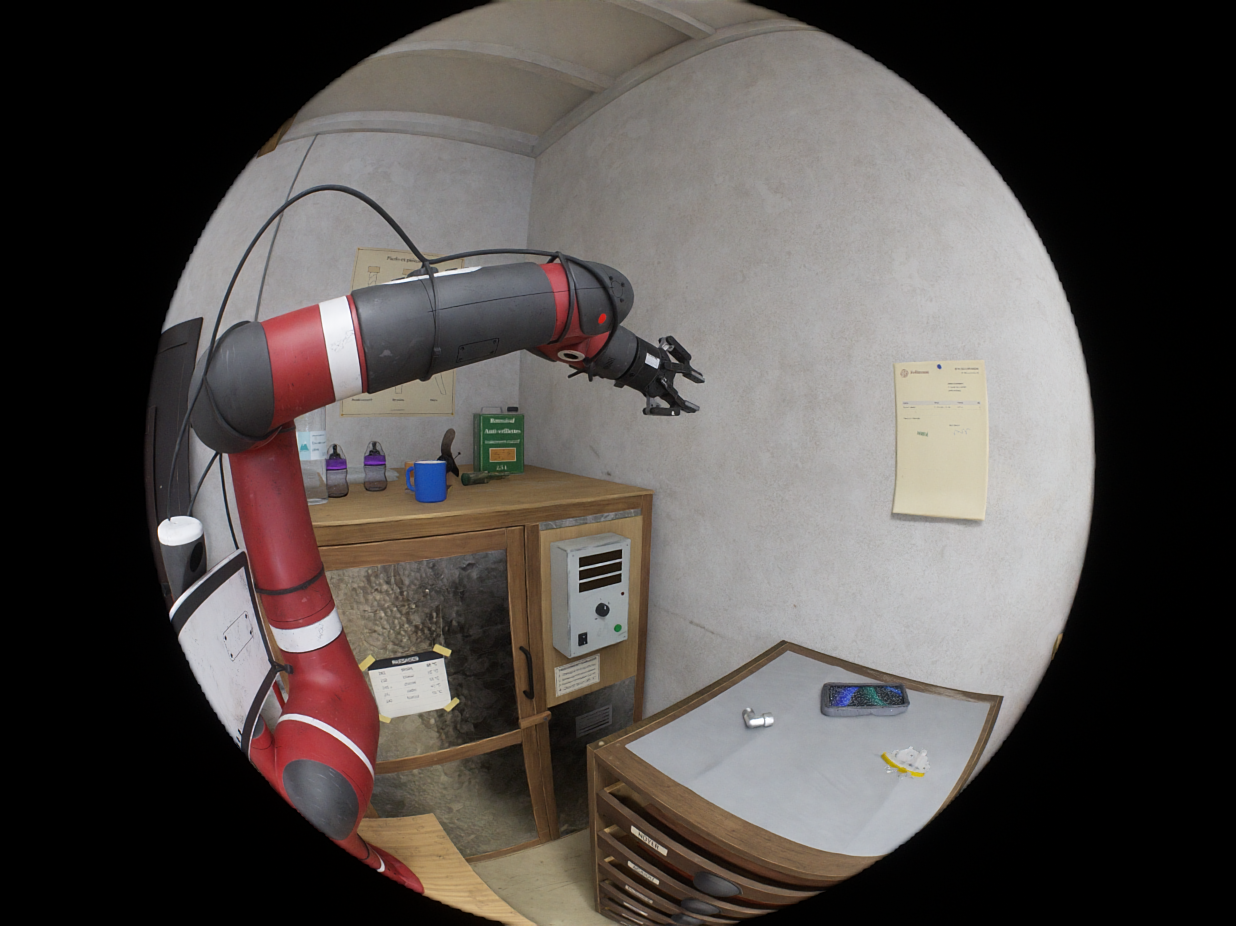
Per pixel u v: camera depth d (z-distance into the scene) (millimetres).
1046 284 401
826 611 892
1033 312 467
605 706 1246
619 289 461
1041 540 490
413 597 870
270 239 1142
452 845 468
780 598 990
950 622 653
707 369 1143
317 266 1326
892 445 772
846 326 832
